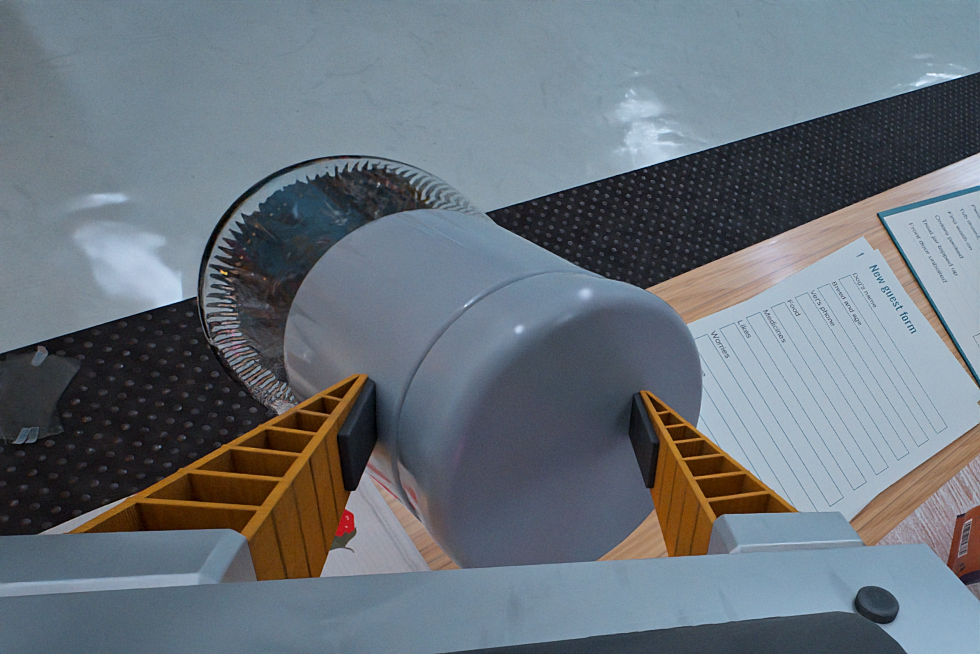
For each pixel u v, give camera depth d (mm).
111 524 79
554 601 69
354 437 123
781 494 475
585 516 176
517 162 1527
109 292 1107
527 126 1571
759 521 102
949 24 2561
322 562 110
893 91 2258
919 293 615
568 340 139
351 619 61
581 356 145
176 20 1296
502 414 134
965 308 631
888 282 594
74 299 1083
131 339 1097
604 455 170
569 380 145
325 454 111
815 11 2212
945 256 643
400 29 1506
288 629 58
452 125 1485
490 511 144
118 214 1149
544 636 64
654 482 150
